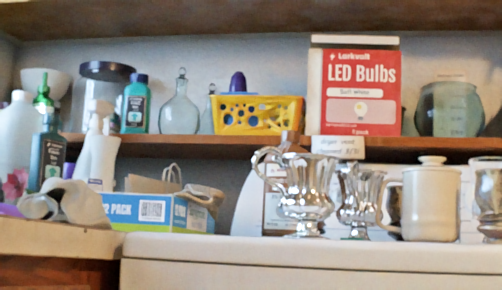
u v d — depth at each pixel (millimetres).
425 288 868
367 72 1523
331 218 1457
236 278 927
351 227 1219
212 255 935
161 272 952
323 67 1536
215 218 1245
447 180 1048
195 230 1233
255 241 927
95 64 1730
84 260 963
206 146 1595
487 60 1674
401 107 1614
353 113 1513
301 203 1055
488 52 1676
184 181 1809
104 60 1916
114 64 1733
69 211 960
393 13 1612
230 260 928
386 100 1509
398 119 1500
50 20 1788
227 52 1835
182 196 1141
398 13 1610
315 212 1055
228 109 1584
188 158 1806
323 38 1552
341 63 1533
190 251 943
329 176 1079
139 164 1845
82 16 1748
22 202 984
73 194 979
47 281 866
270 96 1564
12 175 1178
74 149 1747
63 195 1036
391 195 1254
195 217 1232
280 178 1225
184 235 954
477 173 1006
